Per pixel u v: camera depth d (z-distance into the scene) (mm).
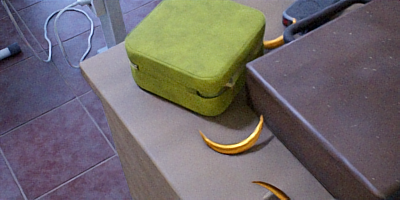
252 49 456
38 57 1511
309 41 440
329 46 435
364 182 347
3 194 1312
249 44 445
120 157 592
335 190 384
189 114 459
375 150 362
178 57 434
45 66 1619
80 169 1349
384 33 441
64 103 1511
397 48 428
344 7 505
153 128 451
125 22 1739
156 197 516
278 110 407
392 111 384
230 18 463
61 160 1372
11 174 1352
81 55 1643
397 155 358
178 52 437
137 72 465
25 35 1726
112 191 1298
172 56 435
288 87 406
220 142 437
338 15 537
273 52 434
